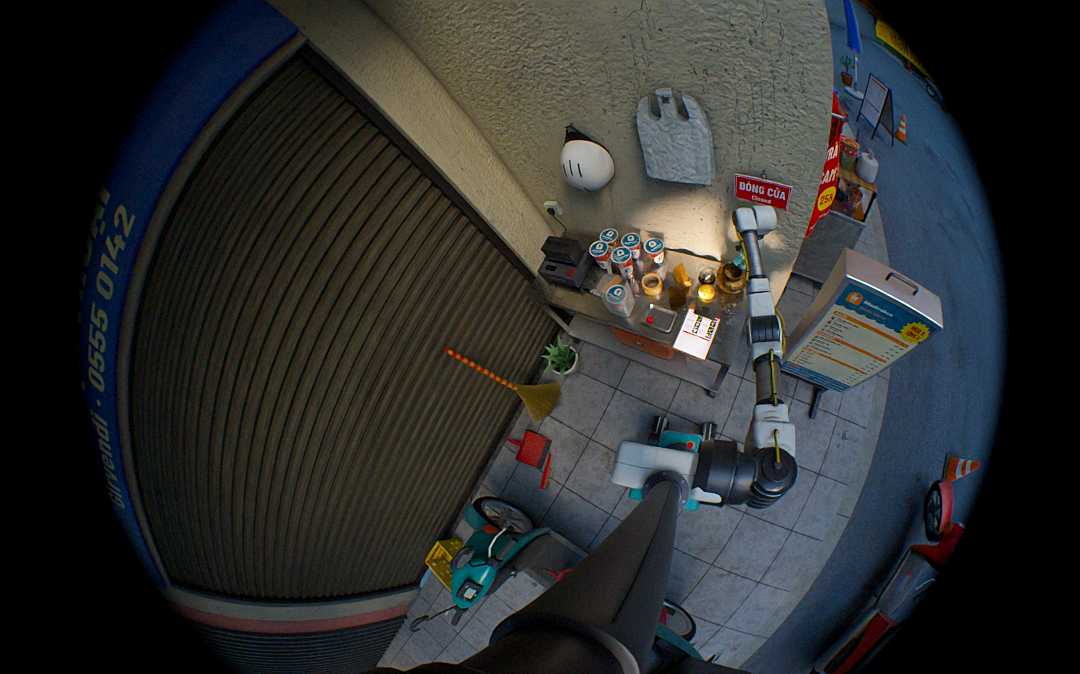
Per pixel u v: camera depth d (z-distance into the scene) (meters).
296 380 0.932
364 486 1.332
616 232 1.395
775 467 0.354
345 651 1.102
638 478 0.471
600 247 1.348
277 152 0.594
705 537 1.302
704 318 1.144
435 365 1.559
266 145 0.543
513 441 2.124
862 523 0.710
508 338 1.978
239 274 0.638
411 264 1.257
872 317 0.515
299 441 0.988
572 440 1.985
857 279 0.483
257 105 0.419
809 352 0.945
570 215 1.558
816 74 0.246
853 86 1.450
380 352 1.261
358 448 1.275
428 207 1.204
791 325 1.534
